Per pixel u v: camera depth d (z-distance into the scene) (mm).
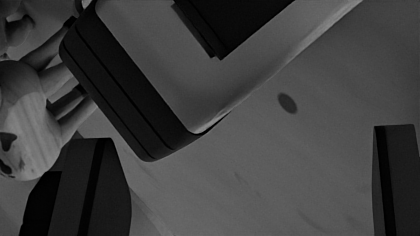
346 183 258
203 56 146
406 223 114
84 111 343
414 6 188
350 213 268
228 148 303
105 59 155
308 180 275
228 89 147
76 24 156
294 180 282
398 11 193
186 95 148
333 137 247
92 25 151
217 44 145
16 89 299
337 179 261
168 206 386
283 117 261
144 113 157
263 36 149
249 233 337
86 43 157
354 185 256
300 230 302
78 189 127
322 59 227
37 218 129
